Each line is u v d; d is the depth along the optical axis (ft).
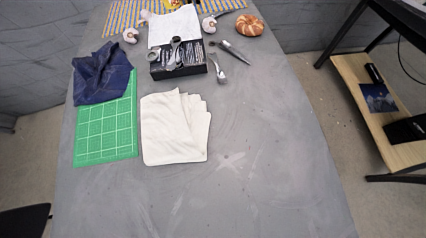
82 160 1.265
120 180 1.211
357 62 4.345
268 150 1.285
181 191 1.180
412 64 5.145
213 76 1.572
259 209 1.116
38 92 3.915
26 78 3.373
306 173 1.201
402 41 5.681
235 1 2.065
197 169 1.242
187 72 1.528
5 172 3.851
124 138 1.341
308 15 3.811
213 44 1.708
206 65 1.476
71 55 3.265
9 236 1.515
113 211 1.114
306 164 1.228
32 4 2.171
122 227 1.069
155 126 1.308
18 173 3.831
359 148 3.938
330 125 4.239
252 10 1.992
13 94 3.714
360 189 3.510
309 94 4.638
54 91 4.105
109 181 1.206
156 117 1.334
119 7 2.147
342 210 1.067
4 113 4.294
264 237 1.035
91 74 1.600
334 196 1.115
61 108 4.682
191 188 1.188
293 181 1.183
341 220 1.038
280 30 4.212
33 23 2.396
